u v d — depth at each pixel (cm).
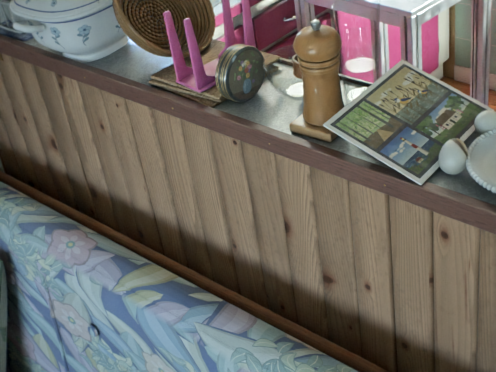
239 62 126.7
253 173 130.8
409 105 116.3
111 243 149.8
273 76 136.5
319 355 121.4
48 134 172.1
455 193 103.6
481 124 111.3
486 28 239.2
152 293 136.9
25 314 169.3
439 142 111.7
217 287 143.3
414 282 118.2
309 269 134.1
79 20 140.7
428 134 112.5
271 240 137.1
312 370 118.5
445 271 112.8
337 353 127.7
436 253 112.1
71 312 154.2
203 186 142.5
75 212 167.0
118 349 148.0
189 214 150.5
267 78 136.2
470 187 105.4
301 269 135.6
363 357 136.7
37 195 174.0
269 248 138.7
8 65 168.2
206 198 143.9
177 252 161.0
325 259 129.8
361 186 115.2
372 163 111.3
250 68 128.9
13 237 158.4
